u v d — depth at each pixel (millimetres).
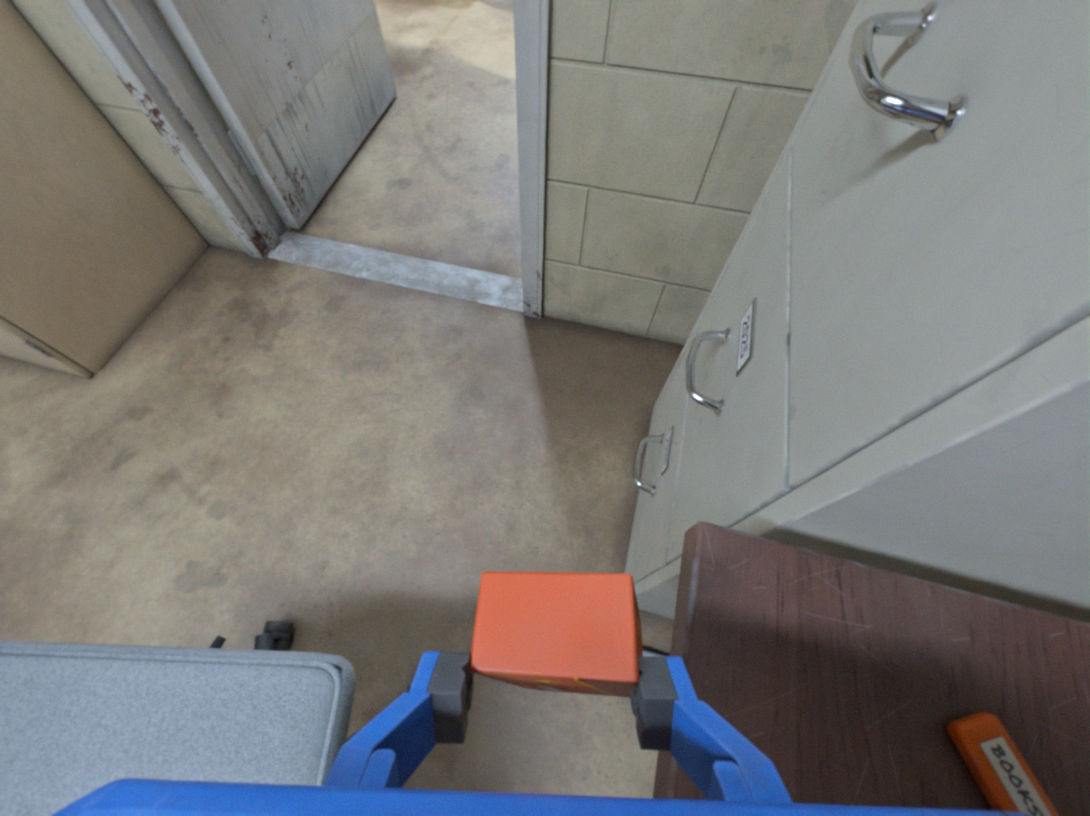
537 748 773
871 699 183
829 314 308
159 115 982
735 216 827
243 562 927
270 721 412
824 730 178
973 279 188
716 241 883
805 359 327
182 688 426
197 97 1042
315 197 1428
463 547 936
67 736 405
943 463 191
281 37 1174
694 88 671
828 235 341
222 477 1017
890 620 197
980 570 275
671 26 615
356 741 106
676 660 130
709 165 761
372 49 1551
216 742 401
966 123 217
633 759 764
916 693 184
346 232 1400
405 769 114
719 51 625
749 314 483
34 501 996
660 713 118
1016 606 199
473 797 87
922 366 206
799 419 313
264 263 1340
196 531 959
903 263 239
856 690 185
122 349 1194
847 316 283
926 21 272
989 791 164
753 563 209
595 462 1023
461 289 1274
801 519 284
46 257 1000
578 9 628
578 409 1090
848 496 240
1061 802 167
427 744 121
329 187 1485
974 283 187
